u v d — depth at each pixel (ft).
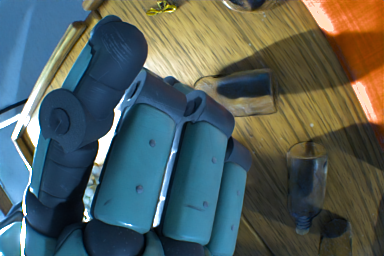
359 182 0.755
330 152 0.770
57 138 0.209
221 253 0.278
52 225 0.225
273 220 0.952
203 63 0.844
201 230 0.245
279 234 0.965
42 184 0.218
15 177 5.276
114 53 0.192
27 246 0.222
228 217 0.298
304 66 0.716
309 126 0.773
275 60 0.747
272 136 0.837
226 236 0.288
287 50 0.721
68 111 0.202
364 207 0.773
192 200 0.248
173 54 0.875
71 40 0.977
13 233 1.205
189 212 0.242
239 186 0.324
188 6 0.791
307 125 0.774
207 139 0.281
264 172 0.895
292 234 0.940
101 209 0.205
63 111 0.201
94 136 0.225
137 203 0.216
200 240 0.242
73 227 0.215
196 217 0.245
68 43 0.981
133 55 0.199
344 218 0.822
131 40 0.196
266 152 0.865
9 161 5.325
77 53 1.053
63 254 0.203
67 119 0.202
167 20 0.837
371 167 0.720
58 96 0.202
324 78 0.702
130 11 0.878
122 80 0.207
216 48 0.808
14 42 1.635
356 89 0.665
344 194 0.793
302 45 0.696
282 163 0.855
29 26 1.795
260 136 0.854
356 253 0.845
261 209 0.956
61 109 0.202
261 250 1.034
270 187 0.906
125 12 0.887
